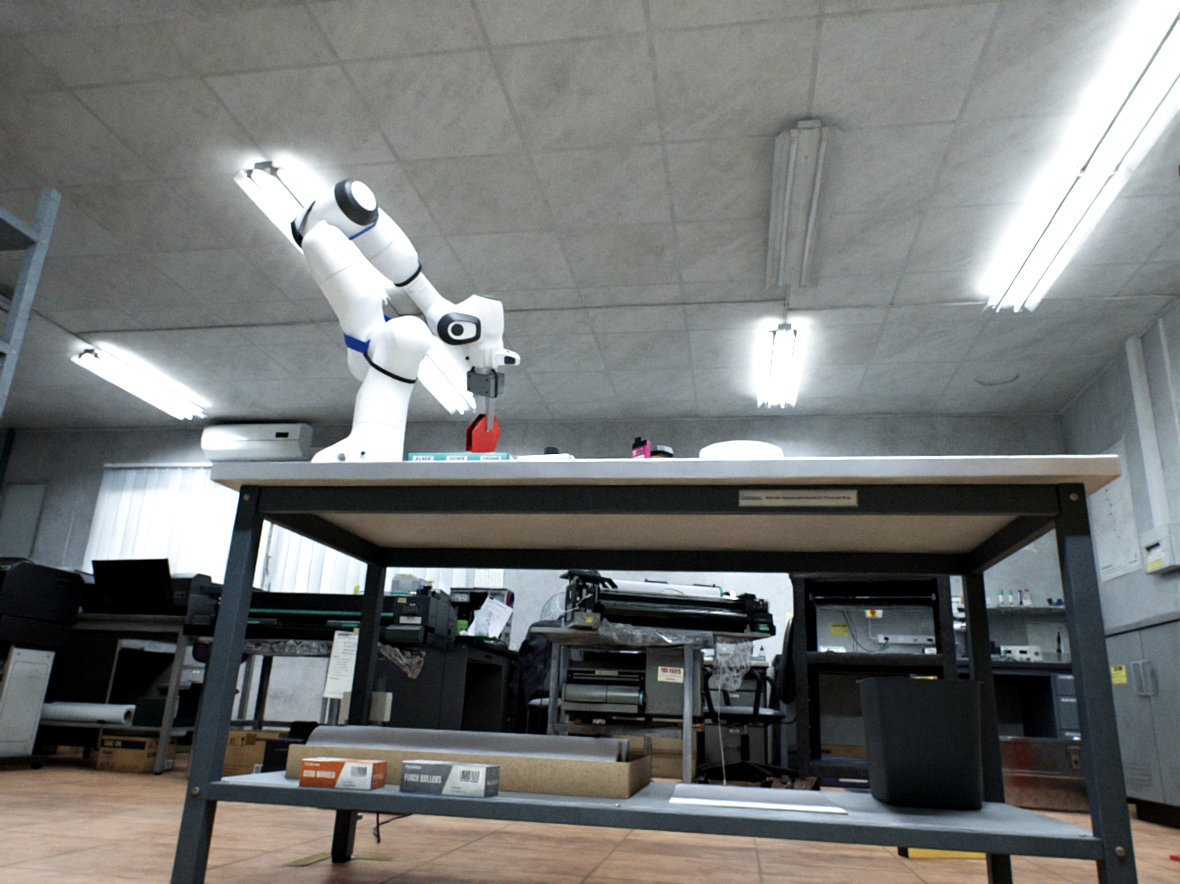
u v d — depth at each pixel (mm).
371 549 2114
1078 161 3424
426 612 3784
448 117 3447
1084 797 4089
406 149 3657
